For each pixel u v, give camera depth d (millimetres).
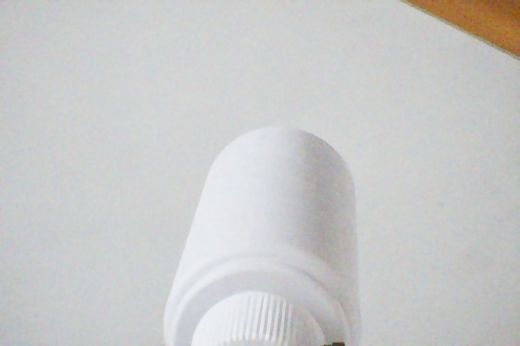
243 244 248
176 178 437
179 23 441
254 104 440
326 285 249
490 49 447
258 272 242
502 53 447
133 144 437
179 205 436
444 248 440
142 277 433
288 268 243
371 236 439
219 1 442
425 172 442
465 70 446
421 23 446
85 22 439
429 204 441
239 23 442
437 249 440
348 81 443
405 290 439
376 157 441
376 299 438
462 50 446
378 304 438
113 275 433
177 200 436
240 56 441
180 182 437
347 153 441
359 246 439
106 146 436
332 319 245
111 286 432
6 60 436
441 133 444
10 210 432
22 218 432
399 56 445
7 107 435
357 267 277
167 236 435
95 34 439
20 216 432
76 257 432
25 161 434
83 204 434
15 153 434
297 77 442
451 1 1200
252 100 440
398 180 441
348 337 246
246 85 441
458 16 1199
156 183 436
